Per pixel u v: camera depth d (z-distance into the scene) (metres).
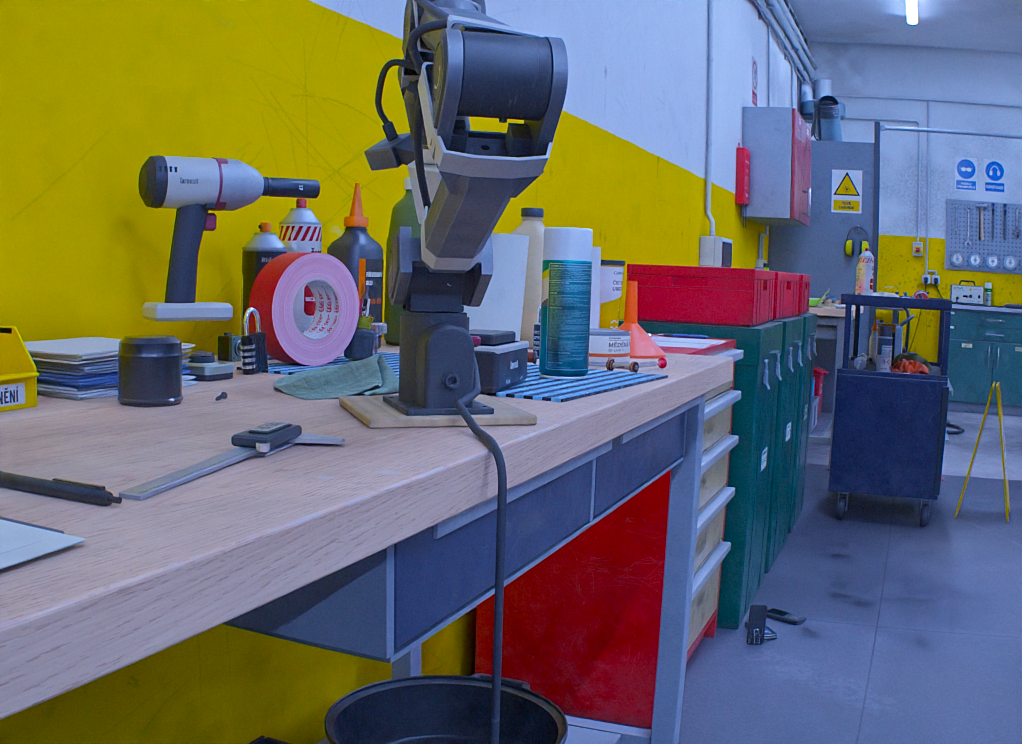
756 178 5.435
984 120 8.011
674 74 3.954
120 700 1.310
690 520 1.707
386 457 0.727
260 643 1.631
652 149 3.694
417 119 0.752
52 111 1.133
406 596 0.791
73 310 1.206
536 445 0.865
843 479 4.150
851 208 6.283
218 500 0.572
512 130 0.713
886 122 8.364
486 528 0.931
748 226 5.769
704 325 2.824
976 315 7.825
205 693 1.494
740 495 2.827
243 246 1.529
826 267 6.383
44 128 1.124
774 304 3.344
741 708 2.307
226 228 1.486
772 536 3.449
